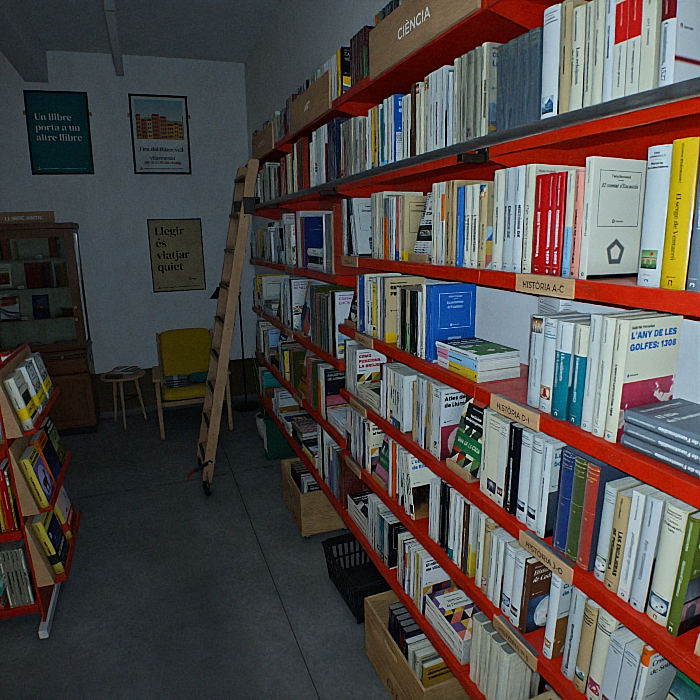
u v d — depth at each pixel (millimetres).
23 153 4416
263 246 3831
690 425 828
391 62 1531
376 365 2195
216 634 2296
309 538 3052
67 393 4595
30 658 2130
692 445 794
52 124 4442
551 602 1143
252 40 4343
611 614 949
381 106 1713
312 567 2778
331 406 2642
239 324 5463
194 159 4958
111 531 3132
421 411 1645
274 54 3860
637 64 804
